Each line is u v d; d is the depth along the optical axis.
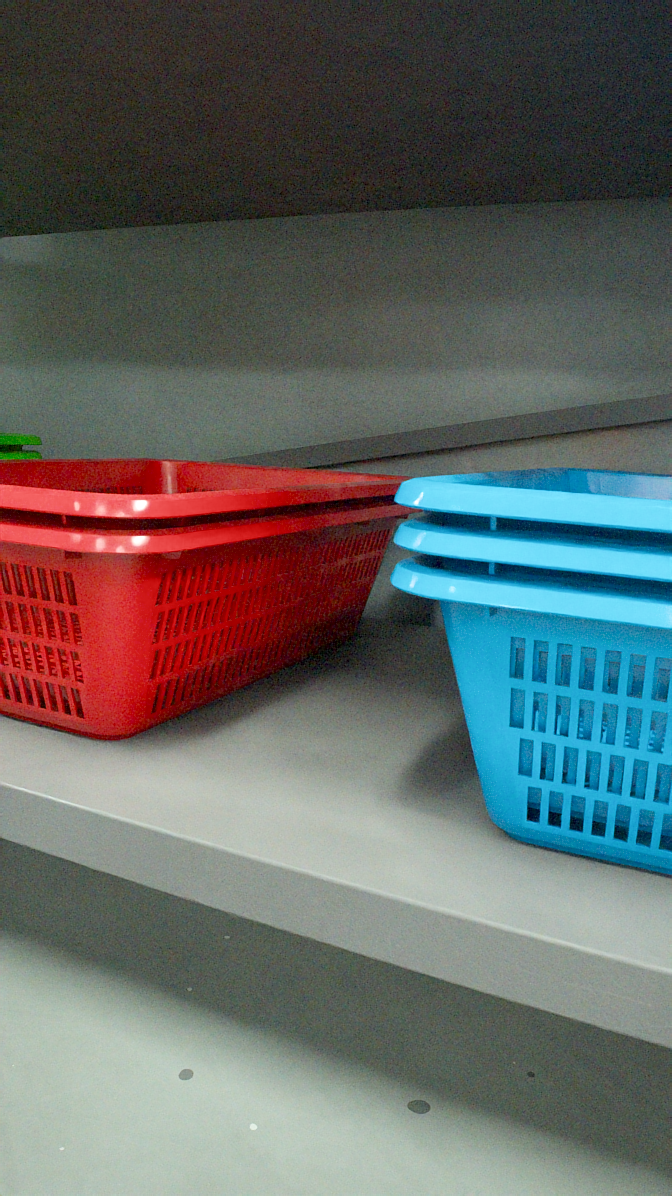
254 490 0.476
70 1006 0.460
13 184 0.729
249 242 0.863
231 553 0.491
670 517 0.287
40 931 0.528
